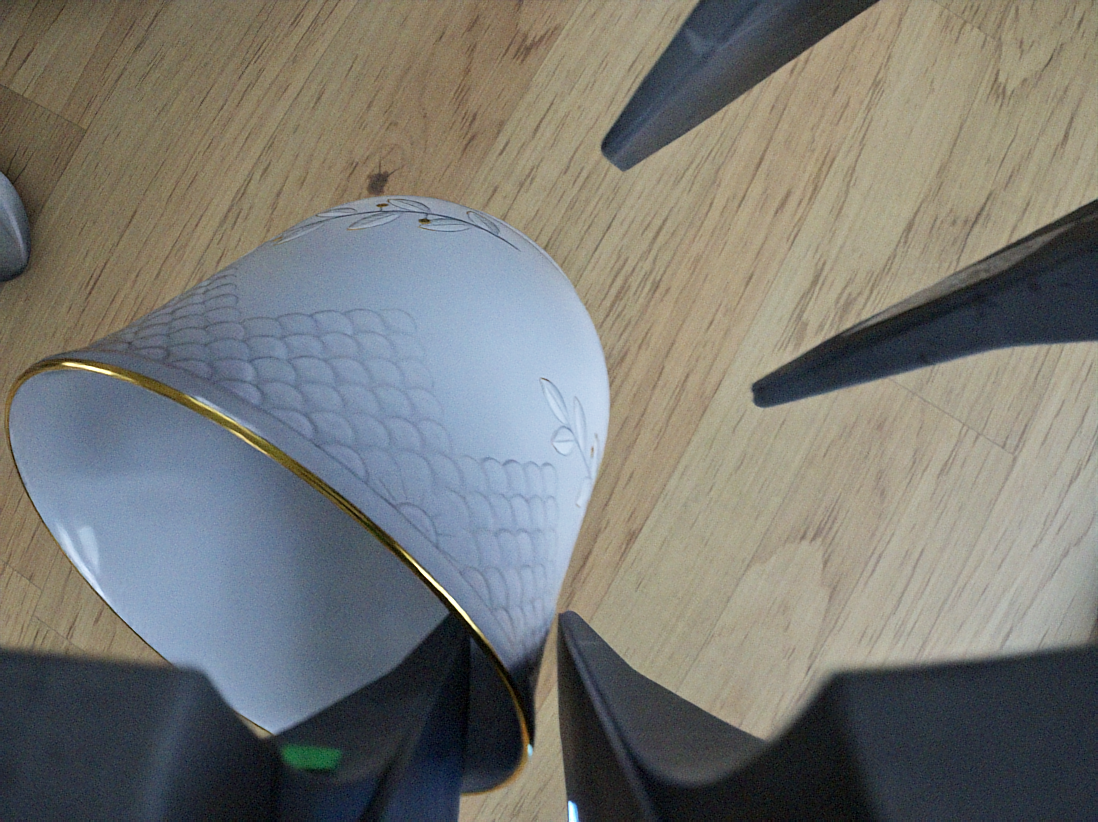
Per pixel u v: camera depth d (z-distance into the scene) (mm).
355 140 304
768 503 299
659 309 302
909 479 300
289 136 304
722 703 297
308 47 305
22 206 293
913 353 92
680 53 98
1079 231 81
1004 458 300
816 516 299
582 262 302
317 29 306
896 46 305
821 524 299
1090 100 305
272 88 305
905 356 93
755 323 302
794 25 102
